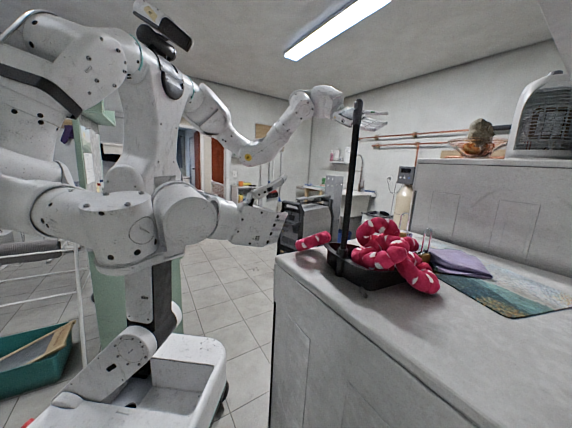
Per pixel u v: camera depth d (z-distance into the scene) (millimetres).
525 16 1570
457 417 265
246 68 2819
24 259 1164
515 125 779
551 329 389
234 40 2173
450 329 378
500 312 428
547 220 658
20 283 2016
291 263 601
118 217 262
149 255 304
